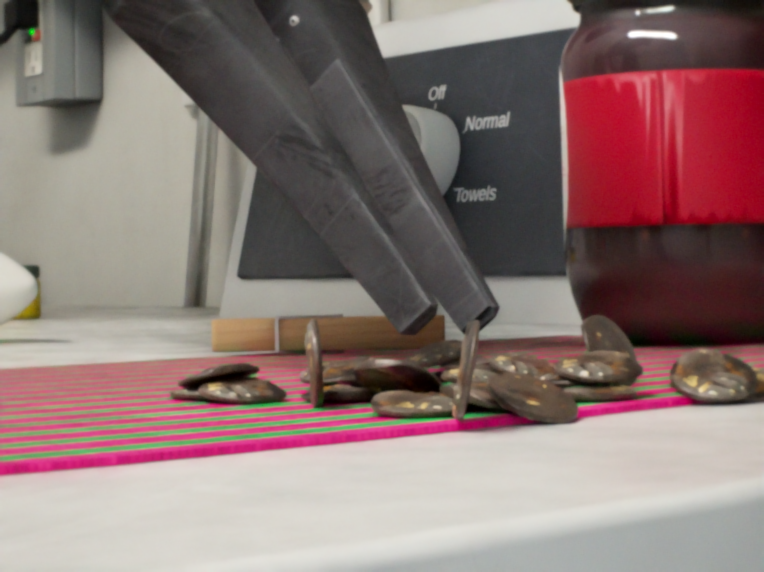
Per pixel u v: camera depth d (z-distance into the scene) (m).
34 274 0.984
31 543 0.183
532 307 0.781
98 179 1.538
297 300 0.924
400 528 0.190
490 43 0.839
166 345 0.639
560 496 0.212
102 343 0.665
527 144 0.802
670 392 0.352
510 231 0.798
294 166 0.401
